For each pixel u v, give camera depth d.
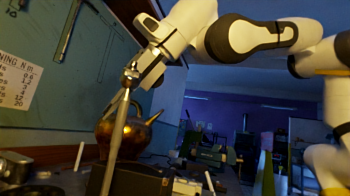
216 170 1.018
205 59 0.412
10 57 0.495
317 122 5.092
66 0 0.639
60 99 0.657
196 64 4.931
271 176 2.272
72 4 0.664
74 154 0.735
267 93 6.808
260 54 4.381
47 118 0.616
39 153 0.592
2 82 0.483
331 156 0.497
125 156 0.503
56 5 0.605
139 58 0.363
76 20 0.688
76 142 0.776
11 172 0.398
